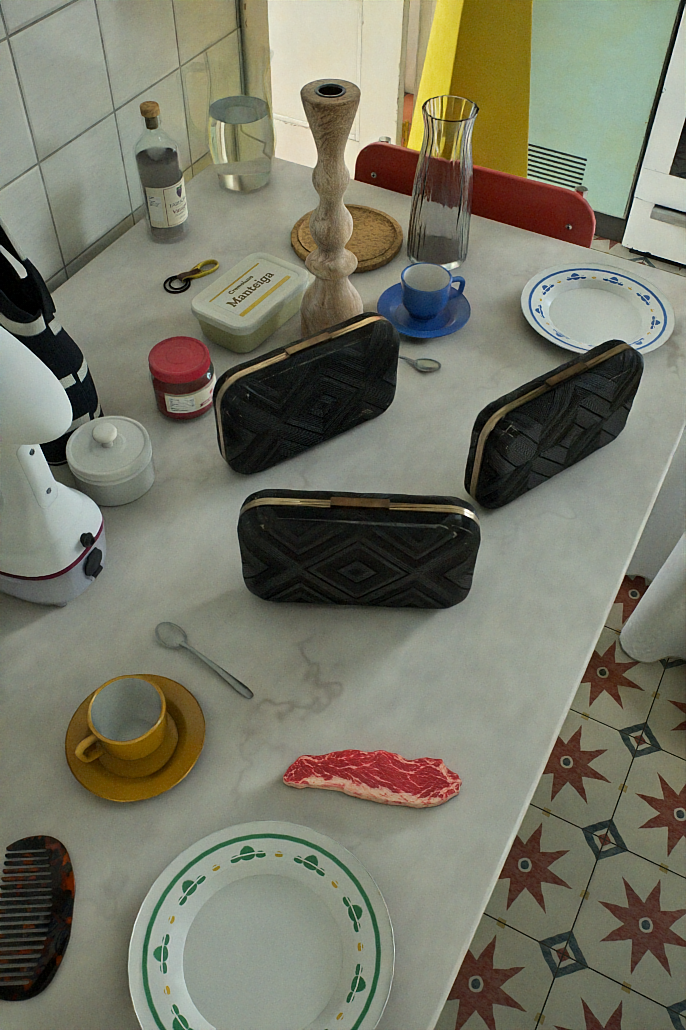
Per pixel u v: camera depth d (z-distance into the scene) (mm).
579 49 2220
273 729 782
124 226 1306
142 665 821
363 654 831
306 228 1252
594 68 2234
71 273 1241
